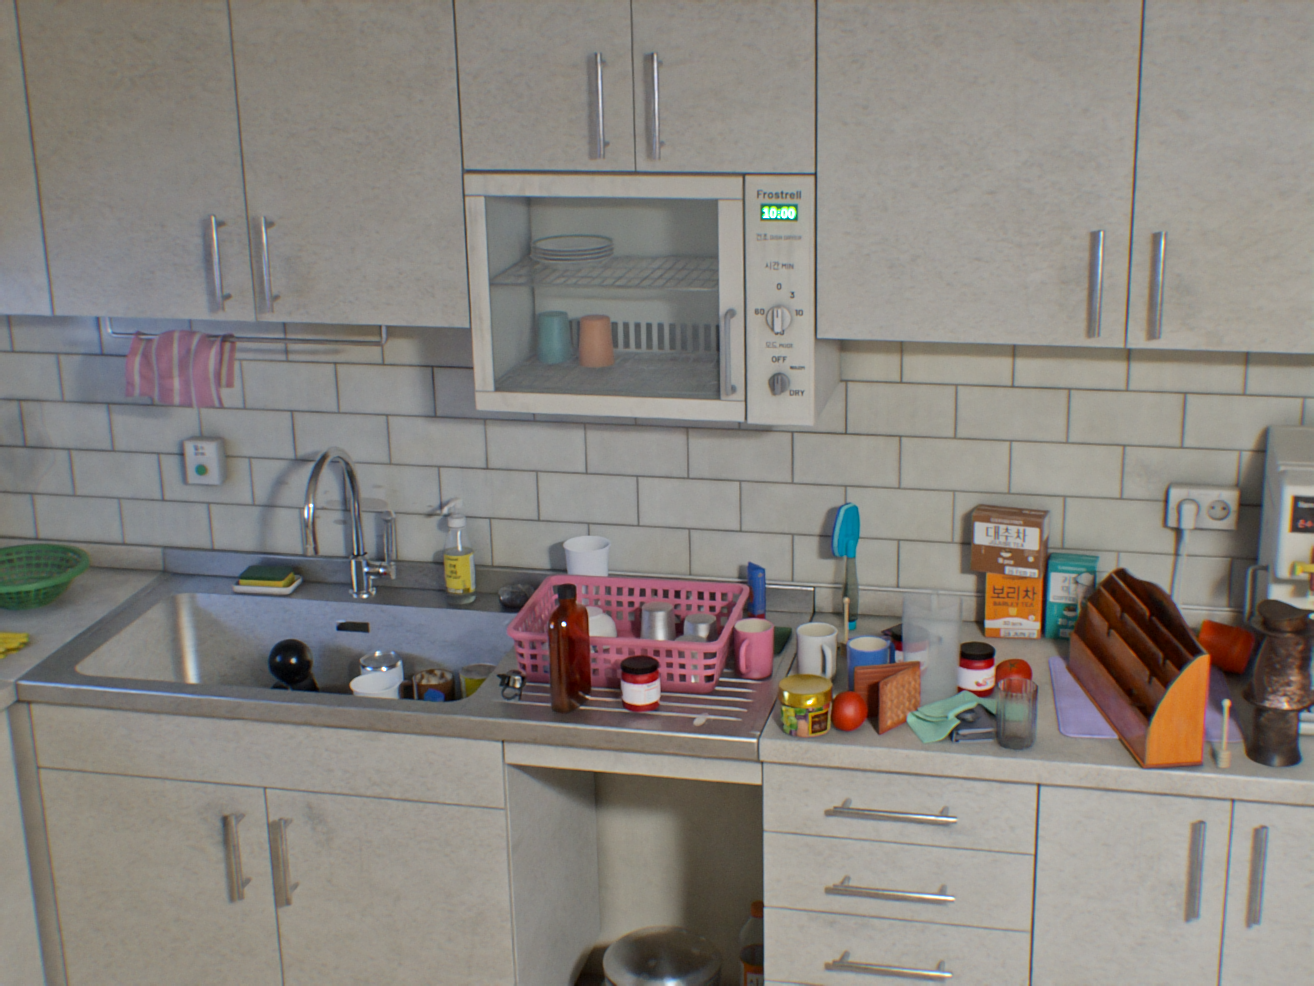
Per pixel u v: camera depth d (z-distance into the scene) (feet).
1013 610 11.507
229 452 12.693
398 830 11.135
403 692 12.216
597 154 10.439
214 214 11.068
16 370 12.872
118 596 12.612
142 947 11.829
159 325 12.522
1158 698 9.801
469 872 11.112
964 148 9.980
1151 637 10.260
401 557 12.640
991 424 11.453
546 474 12.218
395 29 10.482
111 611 12.352
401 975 11.446
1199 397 11.121
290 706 10.915
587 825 12.727
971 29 9.788
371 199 10.819
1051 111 9.822
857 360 11.521
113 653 11.955
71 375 12.788
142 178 11.102
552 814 11.888
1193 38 9.556
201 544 12.959
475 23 10.370
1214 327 9.968
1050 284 10.094
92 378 12.758
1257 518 11.260
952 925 10.508
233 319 11.247
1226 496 11.134
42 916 11.951
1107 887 10.218
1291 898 9.997
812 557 11.977
